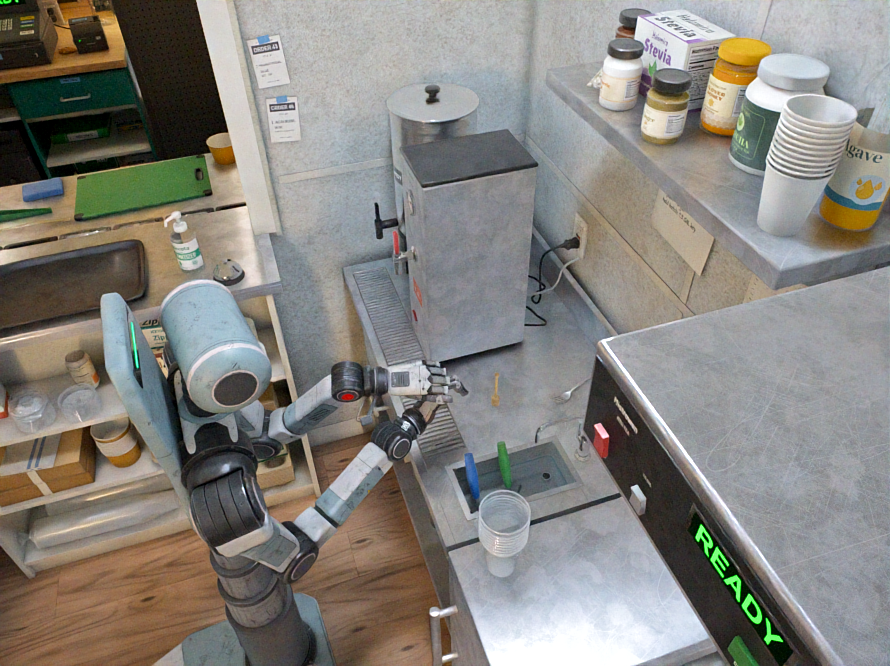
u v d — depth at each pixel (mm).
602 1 1522
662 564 1400
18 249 1974
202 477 1113
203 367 1041
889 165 842
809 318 604
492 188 1519
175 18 3297
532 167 1516
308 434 2642
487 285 1702
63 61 3340
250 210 1946
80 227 2239
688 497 497
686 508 503
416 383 1486
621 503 1509
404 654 2095
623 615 1322
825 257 871
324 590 2253
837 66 978
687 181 1016
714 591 492
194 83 3514
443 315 1720
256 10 1634
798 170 840
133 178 2448
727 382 549
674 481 511
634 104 1200
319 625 1942
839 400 532
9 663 2092
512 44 1897
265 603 1583
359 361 2486
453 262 1620
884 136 821
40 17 3341
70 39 3571
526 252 1674
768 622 433
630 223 1625
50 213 2306
